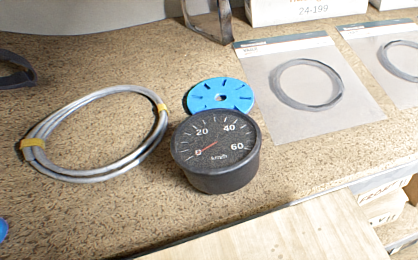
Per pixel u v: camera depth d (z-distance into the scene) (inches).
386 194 26.82
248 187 14.15
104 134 15.05
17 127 14.74
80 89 16.84
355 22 24.46
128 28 21.09
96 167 13.81
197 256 9.68
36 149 13.53
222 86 17.66
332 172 15.18
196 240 10.00
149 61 18.93
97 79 17.50
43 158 13.28
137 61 18.84
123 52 19.30
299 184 14.54
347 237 10.65
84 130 15.05
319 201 11.40
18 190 12.73
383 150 16.45
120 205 12.83
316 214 11.06
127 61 18.76
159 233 12.34
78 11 19.88
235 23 22.53
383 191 25.78
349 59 21.24
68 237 11.66
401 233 29.16
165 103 16.82
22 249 11.33
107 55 18.99
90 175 13.51
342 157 15.84
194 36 21.03
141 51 19.51
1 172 13.20
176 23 21.89
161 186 13.67
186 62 19.19
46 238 11.58
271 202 13.84
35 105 15.73
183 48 20.06
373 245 10.58
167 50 19.78
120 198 13.04
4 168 13.32
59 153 14.03
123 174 13.79
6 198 12.50
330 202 11.43
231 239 10.16
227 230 10.34
